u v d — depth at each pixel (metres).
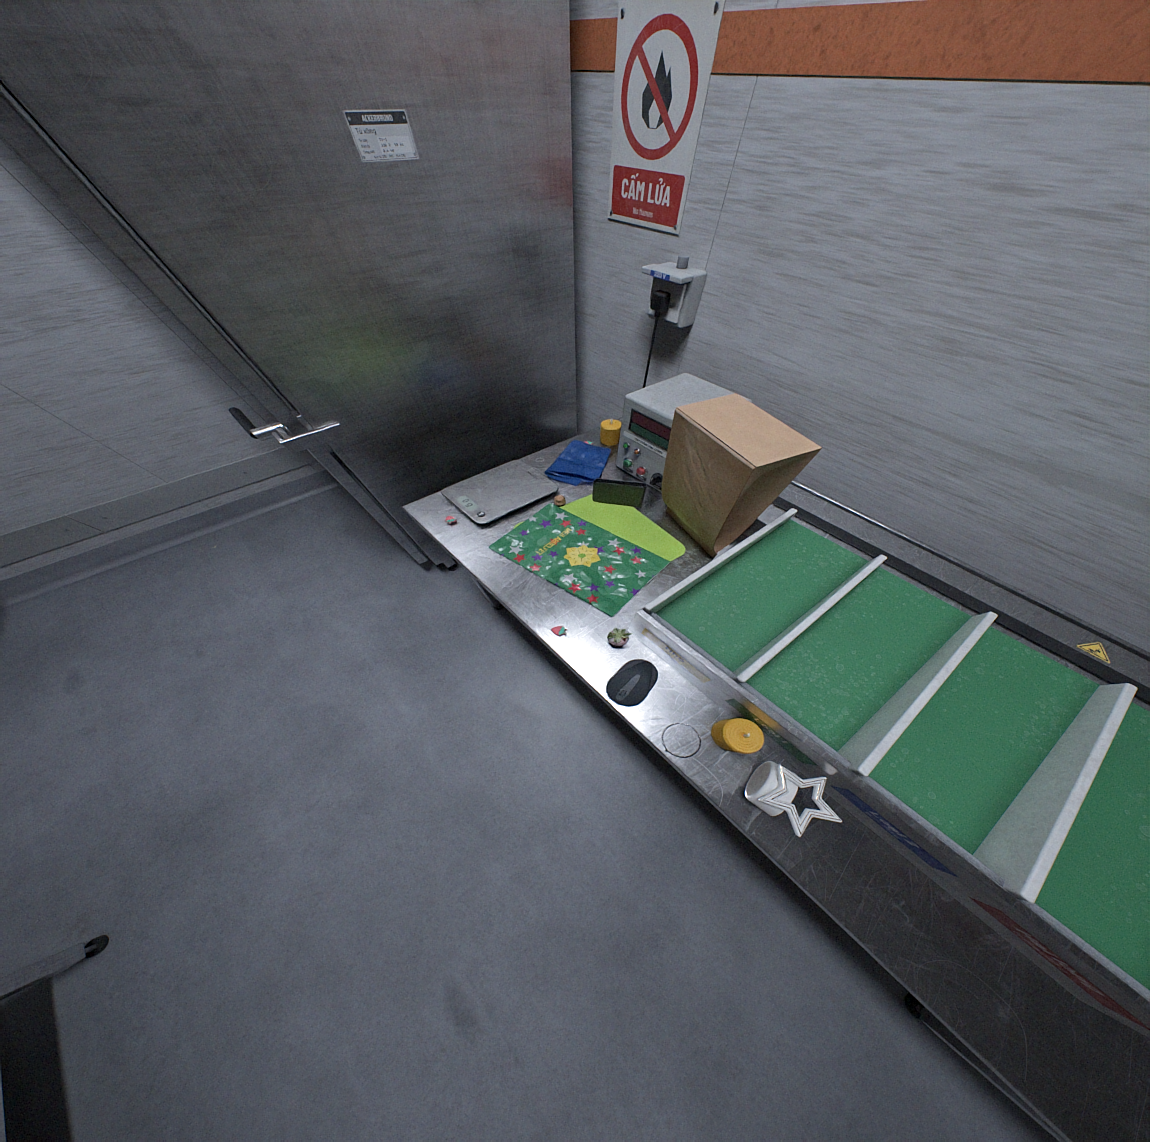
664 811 1.119
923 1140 0.778
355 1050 0.838
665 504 0.872
